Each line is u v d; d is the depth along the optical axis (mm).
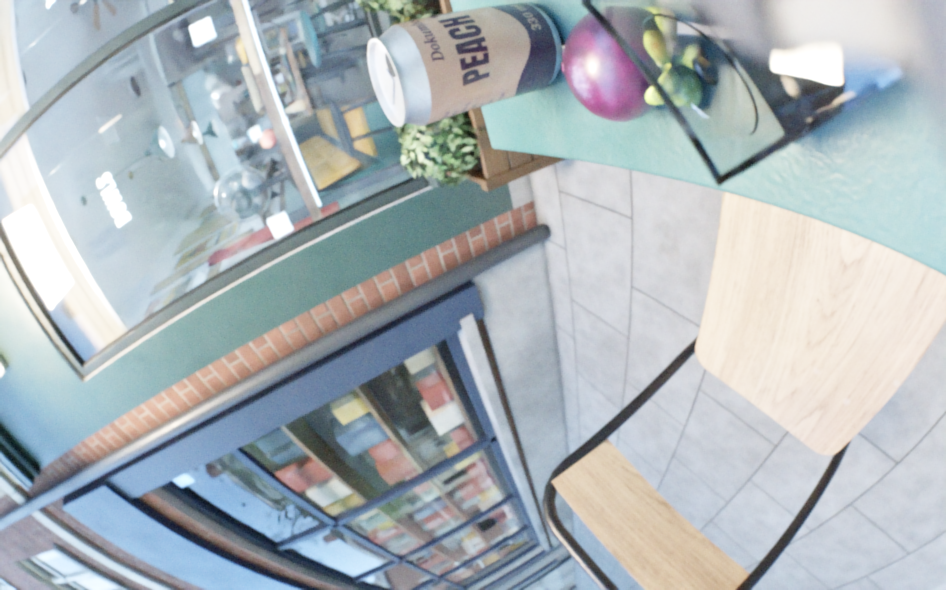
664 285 1193
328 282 1382
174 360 1140
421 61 168
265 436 1771
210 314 1169
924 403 368
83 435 938
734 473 1165
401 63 169
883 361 244
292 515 2637
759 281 404
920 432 373
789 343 385
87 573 1071
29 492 691
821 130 98
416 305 1506
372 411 2032
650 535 419
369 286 1481
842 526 631
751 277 415
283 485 1804
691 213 953
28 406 708
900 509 397
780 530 948
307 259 1300
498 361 2036
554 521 471
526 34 188
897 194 74
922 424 369
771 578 1025
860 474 574
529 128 288
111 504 1029
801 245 325
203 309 1147
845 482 632
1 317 567
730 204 401
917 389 393
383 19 1050
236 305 1216
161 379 1128
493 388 2080
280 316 1330
